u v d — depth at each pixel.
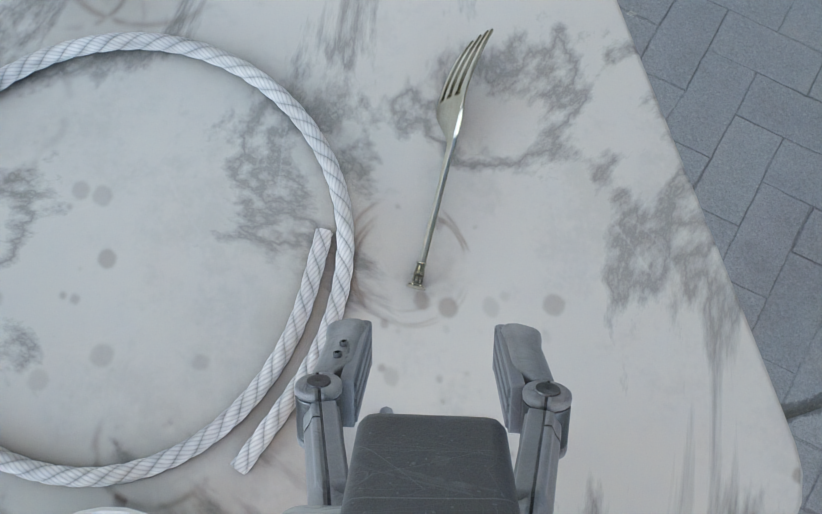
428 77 0.395
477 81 0.396
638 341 0.368
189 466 0.344
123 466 0.334
